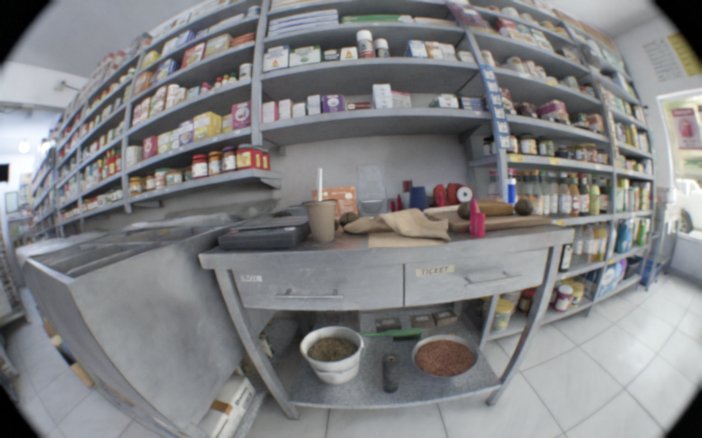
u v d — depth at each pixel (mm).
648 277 675
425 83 808
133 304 238
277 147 1036
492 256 413
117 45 695
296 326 1138
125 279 233
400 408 635
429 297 439
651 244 898
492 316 822
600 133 600
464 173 1010
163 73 672
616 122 569
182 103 701
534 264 410
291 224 484
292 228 454
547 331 866
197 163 771
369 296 445
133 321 226
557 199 775
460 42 659
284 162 1051
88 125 825
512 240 372
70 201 875
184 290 378
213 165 789
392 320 1008
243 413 486
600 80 515
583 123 641
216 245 521
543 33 513
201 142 738
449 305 1164
